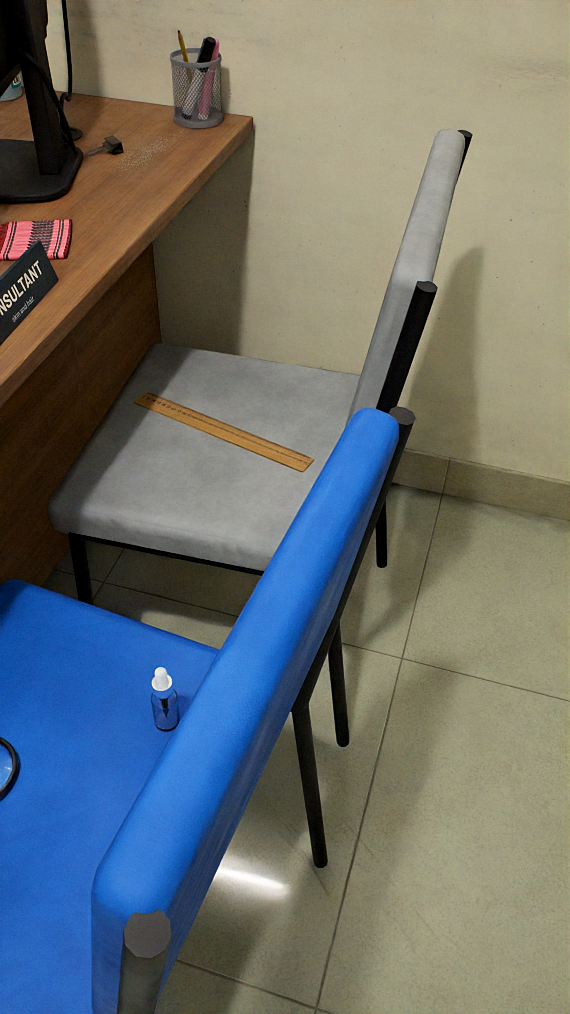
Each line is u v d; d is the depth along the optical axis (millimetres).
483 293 1515
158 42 1387
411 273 811
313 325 1667
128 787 855
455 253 1480
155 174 1226
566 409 1626
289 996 1125
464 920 1201
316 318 1654
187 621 1579
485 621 1594
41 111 1123
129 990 419
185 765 428
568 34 1210
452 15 1236
